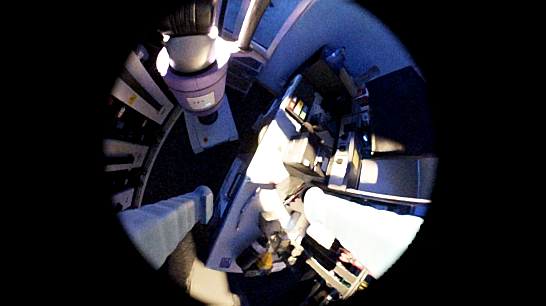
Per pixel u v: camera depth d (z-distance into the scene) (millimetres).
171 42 122
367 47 400
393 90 250
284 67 983
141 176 622
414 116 158
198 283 355
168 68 194
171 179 811
